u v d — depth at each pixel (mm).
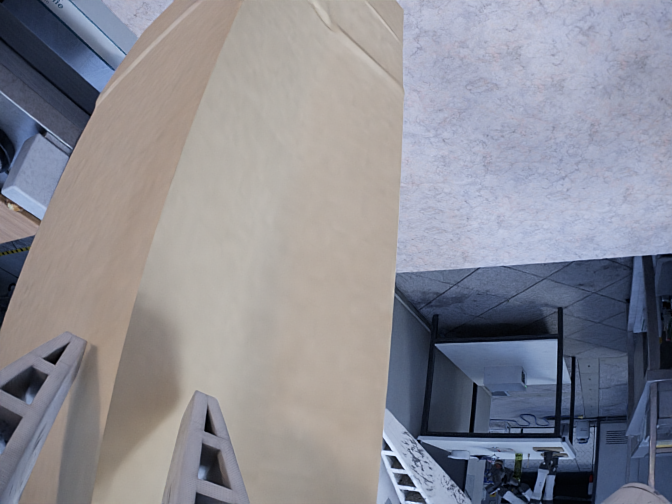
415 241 1129
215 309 111
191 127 107
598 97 651
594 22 538
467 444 3326
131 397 81
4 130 709
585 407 6158
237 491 72
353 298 143
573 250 1054
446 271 3032
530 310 3396
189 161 105
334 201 154
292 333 129
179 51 154
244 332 120
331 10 185
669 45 532
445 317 3731
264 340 124
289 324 130
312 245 143
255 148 133
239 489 72
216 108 118
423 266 1236
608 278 2793
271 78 145
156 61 173
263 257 131
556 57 606
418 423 3532
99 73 1091
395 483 240
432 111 751
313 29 172
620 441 6381
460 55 640
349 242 151
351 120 173
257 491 108
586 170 805
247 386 117
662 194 815
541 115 712
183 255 101
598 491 6212
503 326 3743
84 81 876
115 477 73
